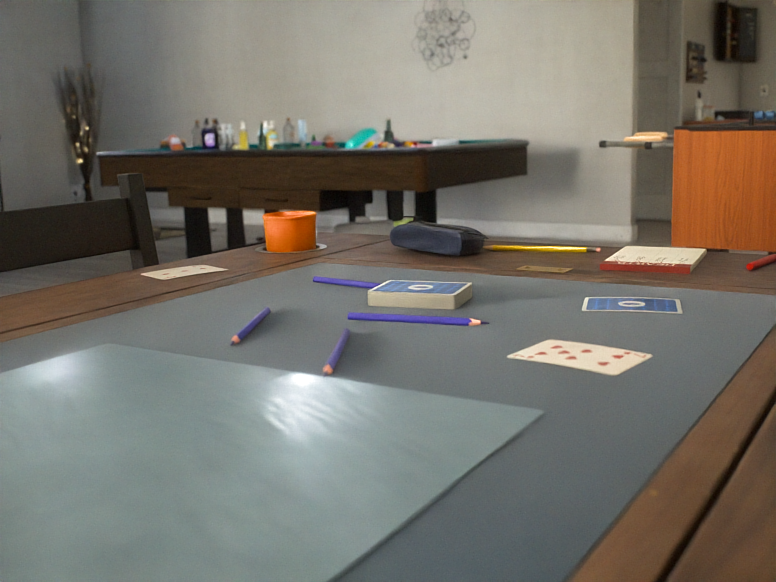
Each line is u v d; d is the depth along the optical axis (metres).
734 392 0.557
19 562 0.361
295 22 7.832
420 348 0.690
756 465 0.440
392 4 7.294
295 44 7.873
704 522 0.384
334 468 0.453
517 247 1.173
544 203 6.906
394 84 7.418
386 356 0.669
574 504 0.404
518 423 0.512
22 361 0.684
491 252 1.169
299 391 0.585
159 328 0.784
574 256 1.116
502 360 0.649
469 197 7.239
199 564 0.357
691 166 2.196
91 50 9.252
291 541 0.375
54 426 0.529
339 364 0.651
